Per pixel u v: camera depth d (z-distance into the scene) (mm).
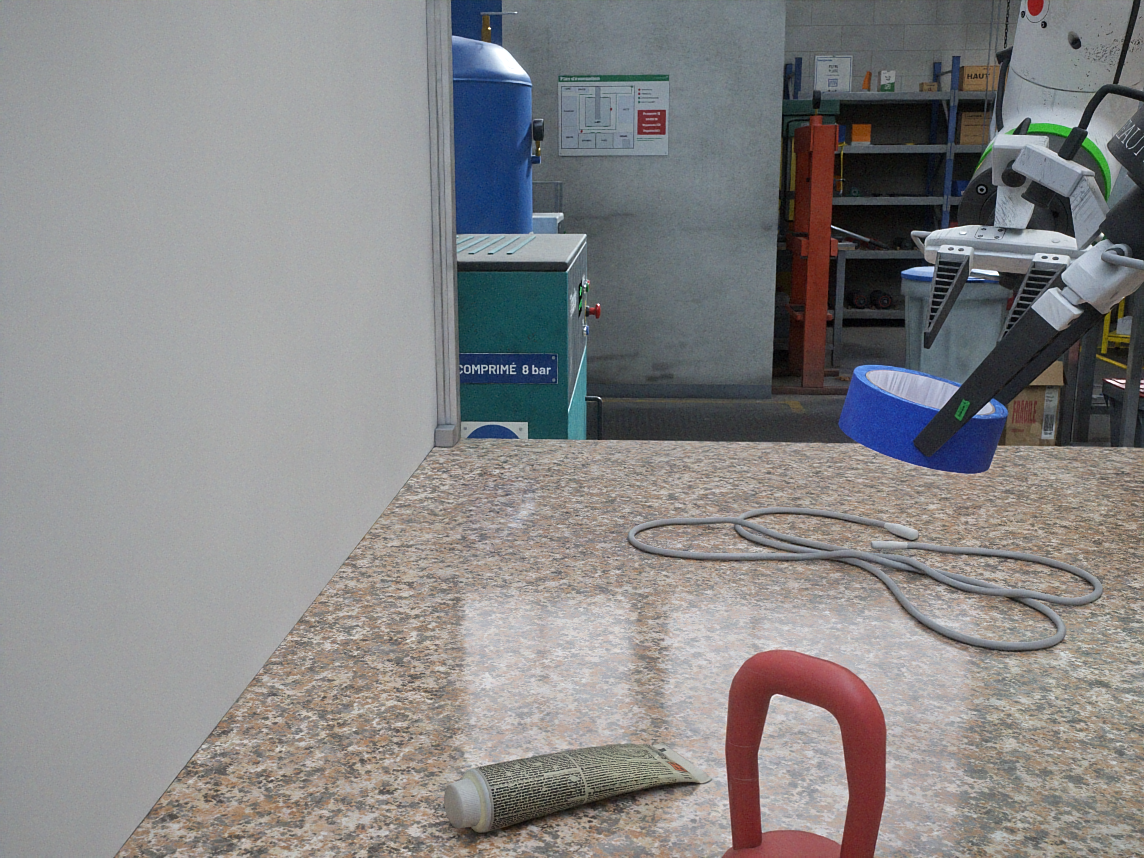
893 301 9917
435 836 698
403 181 1442
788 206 7550
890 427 688
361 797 741
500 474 1522
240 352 875
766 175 6268
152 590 725
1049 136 897
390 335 1381
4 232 554
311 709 862
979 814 719
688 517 1331
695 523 1300
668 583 1120
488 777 694
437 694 886
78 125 623
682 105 6215
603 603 1070
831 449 1649
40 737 593
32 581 583
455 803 689
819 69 9153
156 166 722
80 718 635
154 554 727
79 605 632
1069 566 1144
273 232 948
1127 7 866
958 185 9348
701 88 6189
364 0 1235
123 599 685
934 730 826
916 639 985
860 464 1565
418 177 1534
